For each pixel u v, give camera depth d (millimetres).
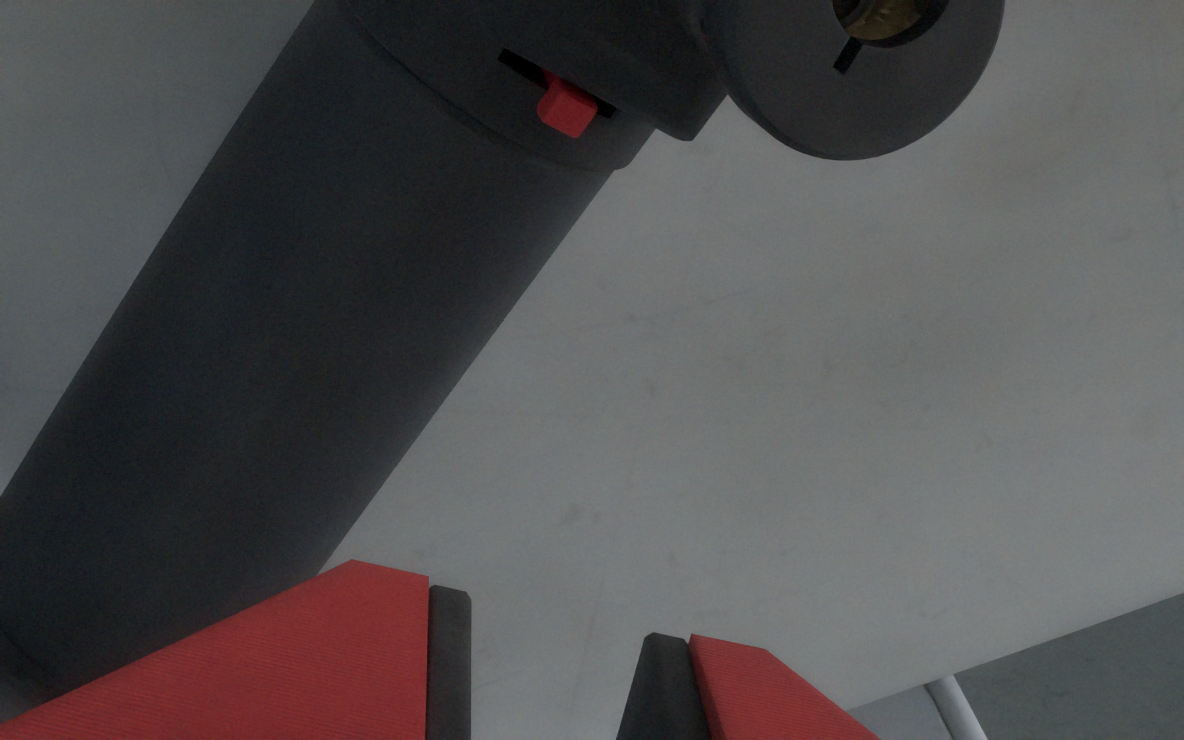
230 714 71
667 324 320
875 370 335
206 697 72
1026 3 303
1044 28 306
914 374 337
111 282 292
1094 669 1070
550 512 335
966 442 349
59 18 268
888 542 357
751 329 324
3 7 265
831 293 324
